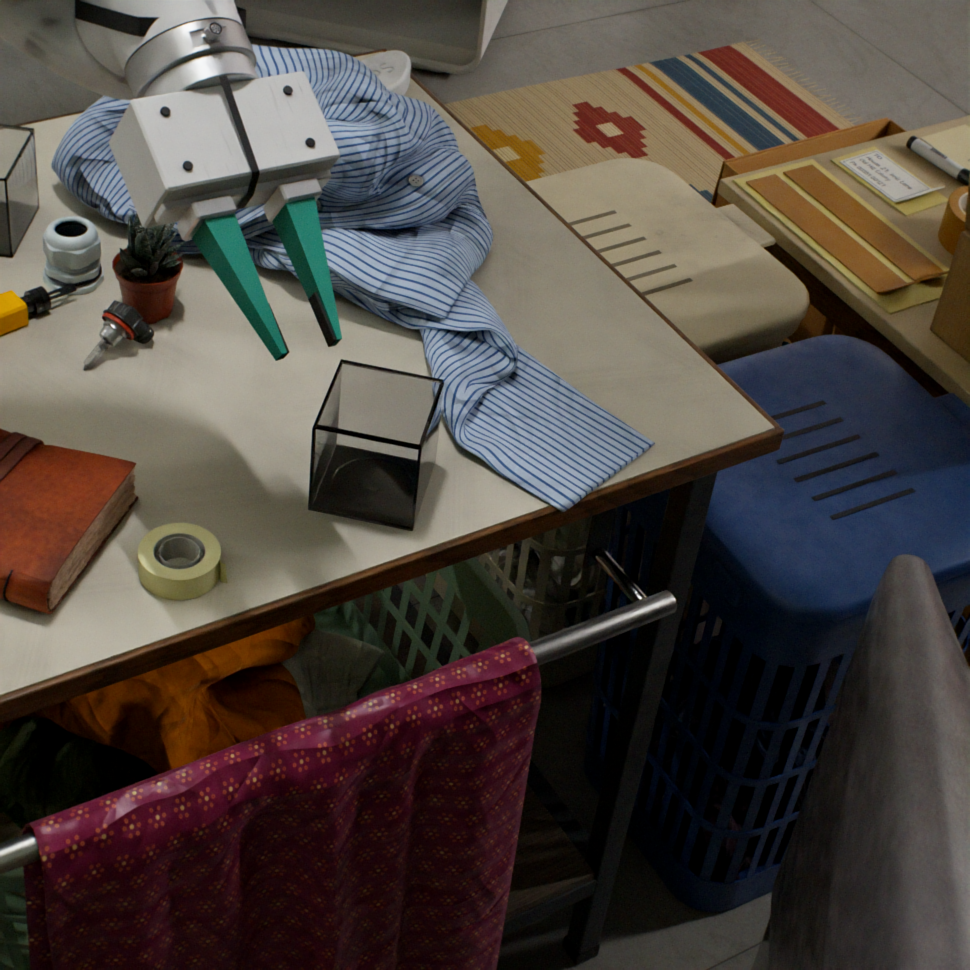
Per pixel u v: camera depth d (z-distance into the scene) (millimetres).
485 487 1328
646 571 1804
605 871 1798
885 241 2120
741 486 1699
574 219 2003
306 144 1084
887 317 2013
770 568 1618
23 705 1144
